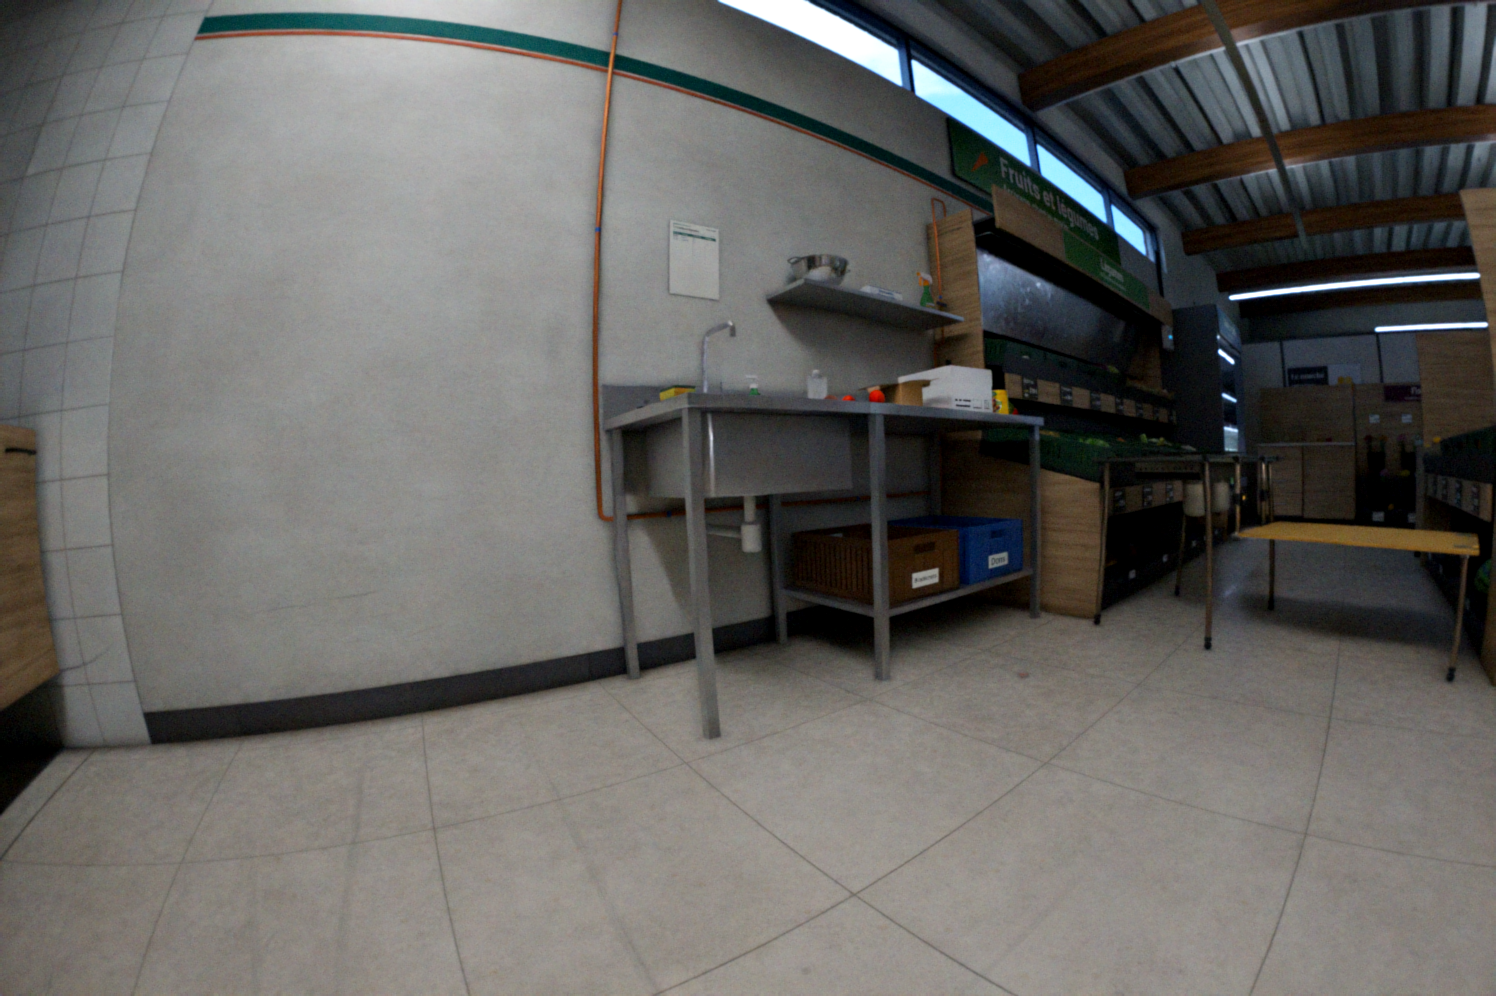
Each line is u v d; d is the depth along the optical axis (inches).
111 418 31.80
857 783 45.88
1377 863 21.88
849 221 98.36
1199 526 167.06
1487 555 59.59
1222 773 38.71
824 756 51.13
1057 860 32.61
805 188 91.77
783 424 63.02
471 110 56.58
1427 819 23.11
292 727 46.76
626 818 40.31
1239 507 70.58
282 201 43.22
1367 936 16.89
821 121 93.49
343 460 51.84
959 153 118.48
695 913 29.81
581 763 49.03
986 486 106.59
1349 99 109.66
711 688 55.10
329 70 42.99
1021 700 60.72
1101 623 87.48
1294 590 92.29
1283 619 76.04
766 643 88.56
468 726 55.02
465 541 61.51
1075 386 120.83
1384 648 55.13
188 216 35.22
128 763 28.66
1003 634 86.56
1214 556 136.98
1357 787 30.47
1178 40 100.26
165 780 29.21
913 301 109.48
